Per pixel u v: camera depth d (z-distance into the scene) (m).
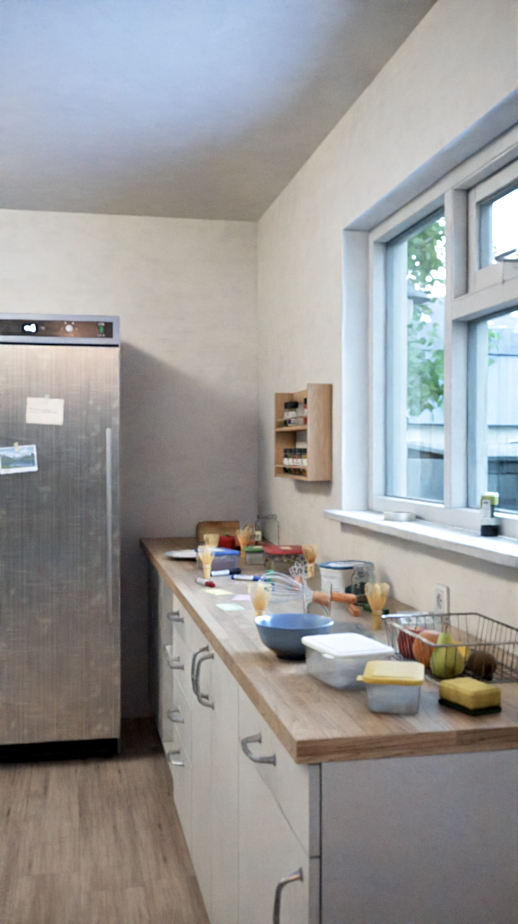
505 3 2.011
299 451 3.581
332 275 3.348
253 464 4.702
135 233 4.566
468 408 2.546
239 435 4.685
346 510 3.223
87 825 3.279
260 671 1.817
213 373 4.654
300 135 3.400
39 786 3.660
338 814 1.402
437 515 2.638
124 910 2.673
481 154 2.348
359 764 1.408
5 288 4.446
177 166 3.771
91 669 3.874
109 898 2.745
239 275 4.674
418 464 4.879
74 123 3.274
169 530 4.621
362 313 3.243
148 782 3.704
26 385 3.807
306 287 3.718
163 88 2.958
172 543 4.316
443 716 1.510
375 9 2.428
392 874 1.421
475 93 2.161
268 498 4.450
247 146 3.523
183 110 3.149
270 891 1.666
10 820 3.324
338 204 3.270
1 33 2.567
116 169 3.811
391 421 3.211
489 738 1.450
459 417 2.548
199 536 4.196
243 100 3.059
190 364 4.630
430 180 2.637
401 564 2.656
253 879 1.822
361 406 3.247
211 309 4.648
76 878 2.873
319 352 3.527
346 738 1.403
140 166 3.770
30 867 2.949
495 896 1.456
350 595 2.517
